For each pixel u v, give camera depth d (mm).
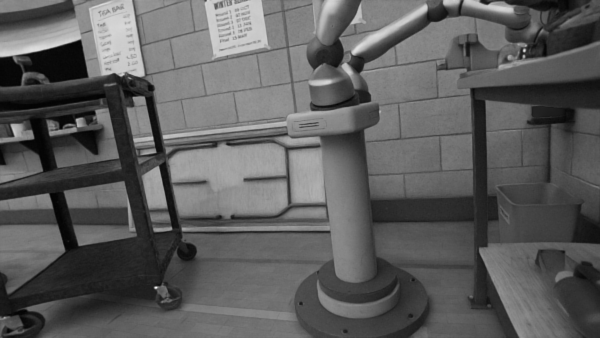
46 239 2736
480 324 1123
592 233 1429
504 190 1494
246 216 2287
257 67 2225
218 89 2349
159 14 2358
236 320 1343
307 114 1004
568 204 1164
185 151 2482
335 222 1232
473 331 1096
